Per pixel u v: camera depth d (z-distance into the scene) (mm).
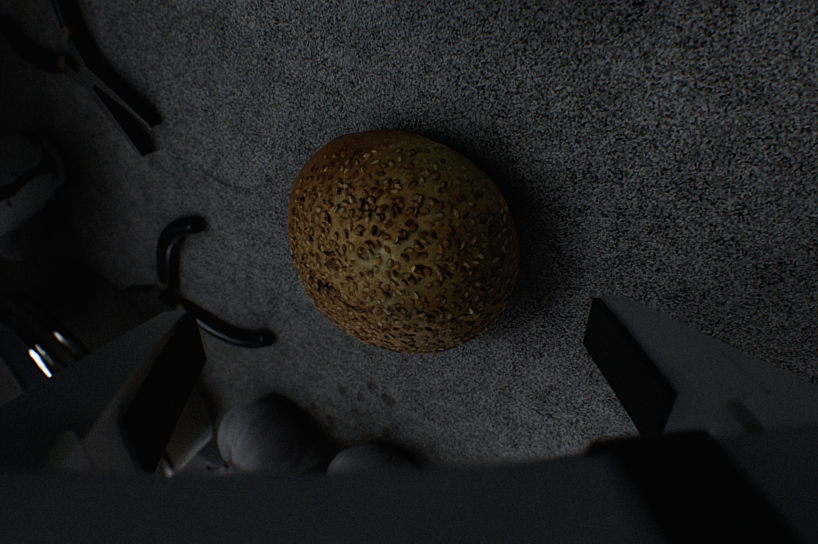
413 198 111
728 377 73
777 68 84
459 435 201
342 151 124
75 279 304
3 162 215
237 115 164
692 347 82
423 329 126
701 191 104
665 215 111
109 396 69
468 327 128
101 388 71
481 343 165
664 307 124
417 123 131
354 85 134
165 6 153
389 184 112
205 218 208
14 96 245
